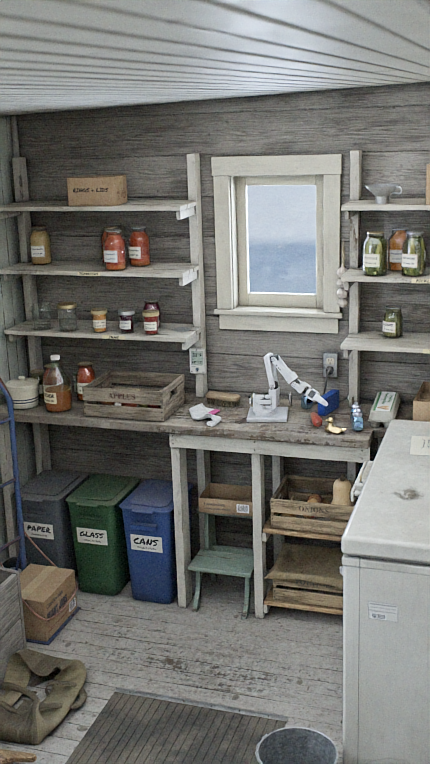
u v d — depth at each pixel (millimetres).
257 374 4293
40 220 4440
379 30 1072
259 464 3917
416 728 2831
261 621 4090
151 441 4562
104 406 4058
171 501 4209
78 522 4284
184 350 4379
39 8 662
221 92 3107
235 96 3840
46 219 4429
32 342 4520
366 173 3902
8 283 4389
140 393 3986
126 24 809
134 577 4269
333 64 1785
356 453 3747
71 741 3355
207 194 4144
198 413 4060
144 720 3452
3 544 4468
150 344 4427
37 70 1305
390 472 3200
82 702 3544
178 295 4316
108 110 4189
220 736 3345
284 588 4060
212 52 1218
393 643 2781
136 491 4335
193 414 4052
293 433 3795
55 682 3619
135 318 4416
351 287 3952
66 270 4147
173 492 4084
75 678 3678
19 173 4306
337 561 4171
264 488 4006
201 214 4180
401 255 3782
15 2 623
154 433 4545
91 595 4366
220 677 3699
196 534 4619
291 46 1224
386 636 2783
